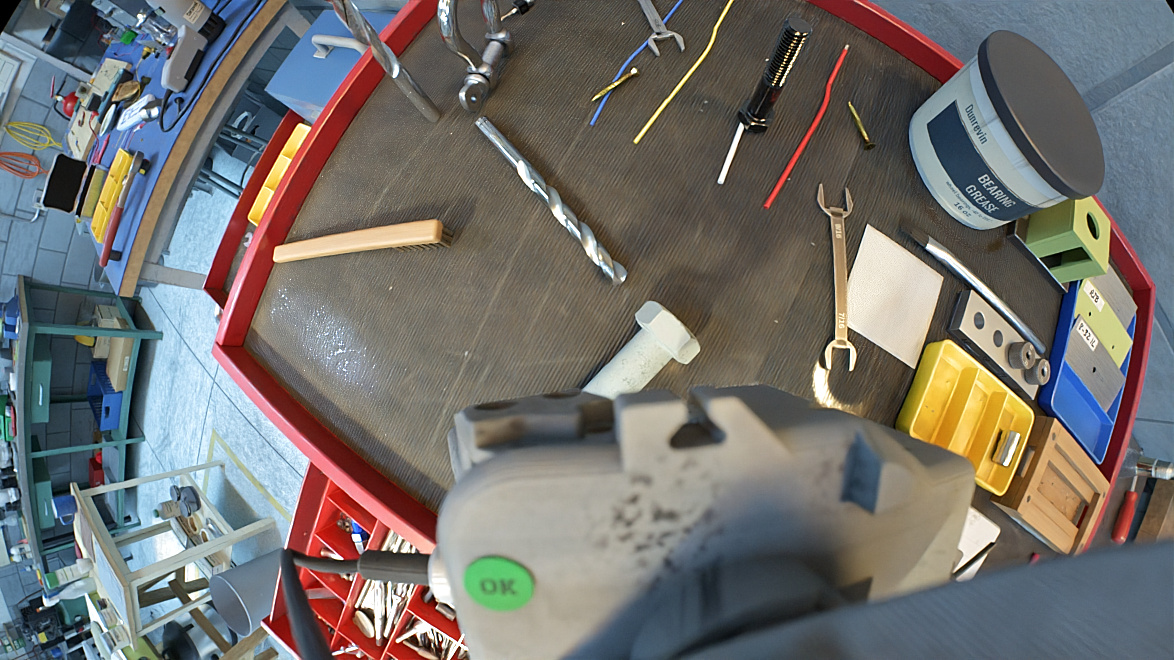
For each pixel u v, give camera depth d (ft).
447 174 0.646
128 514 5.189
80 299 3.665
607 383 0.533
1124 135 0.293
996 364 0.496
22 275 2.244
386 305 0.654
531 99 0.632
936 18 0.479
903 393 0.552
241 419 4.529
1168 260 0.344
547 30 0.633
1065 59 0.307
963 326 0.503
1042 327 0.507
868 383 0.561
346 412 0.661
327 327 0.669
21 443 2.092
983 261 0.531
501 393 0.627
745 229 0.588
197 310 4.724
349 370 0.661
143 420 4.992
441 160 0.649
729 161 0.583
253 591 3.314
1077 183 0.275
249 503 4.512
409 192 0.654
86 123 1.479
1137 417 0.775
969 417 0.525
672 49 0.605
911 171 0.551
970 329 0.500
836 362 0.569
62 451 2.994
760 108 0.520
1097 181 0.266
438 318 0.641
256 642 3.753
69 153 1.566
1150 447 0.762
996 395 0.503
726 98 0.593
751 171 0.588
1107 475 0.423
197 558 2.995
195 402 4.702
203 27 1.069
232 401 4.560
